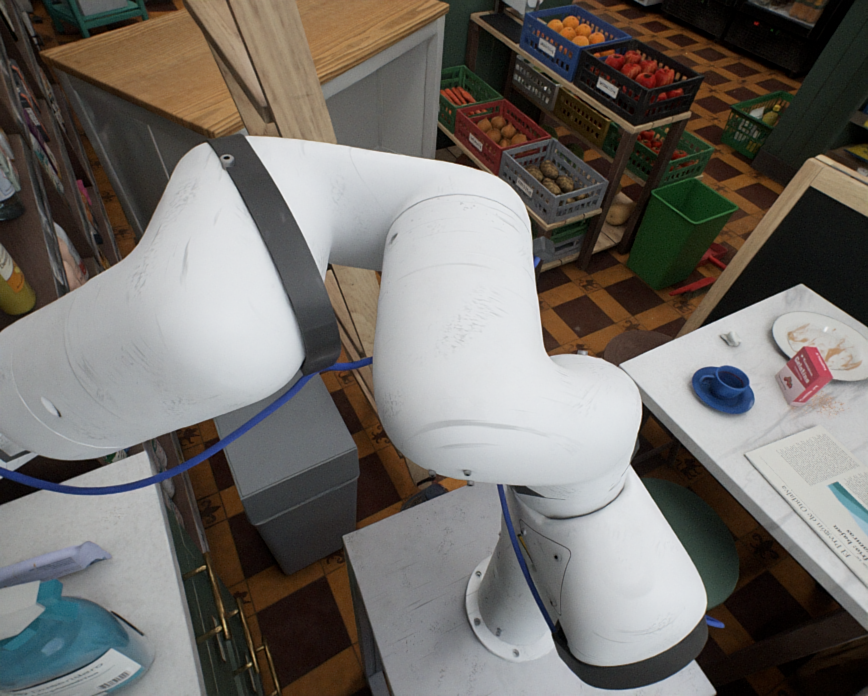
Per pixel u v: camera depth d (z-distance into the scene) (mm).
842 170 1429
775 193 3099
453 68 2792
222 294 215
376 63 1922
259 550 1617
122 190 1909
